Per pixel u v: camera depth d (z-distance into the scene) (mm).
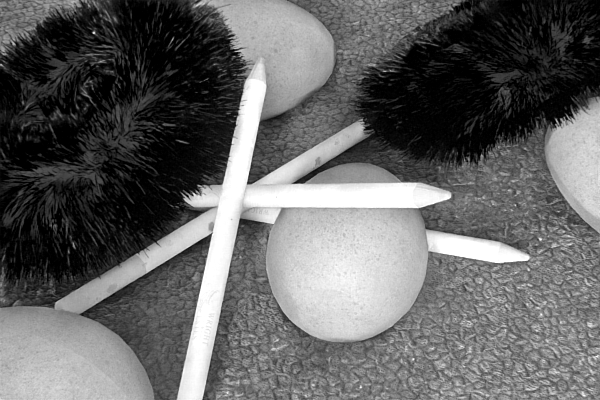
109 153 458
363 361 475
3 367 403
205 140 471
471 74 469
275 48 544
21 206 467
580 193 491
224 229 455
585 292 496
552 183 543
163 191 457
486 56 464
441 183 545
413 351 477
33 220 466
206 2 501
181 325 491
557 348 476
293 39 549
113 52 499
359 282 444
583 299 494
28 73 519
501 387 464
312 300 448
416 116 484
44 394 399
